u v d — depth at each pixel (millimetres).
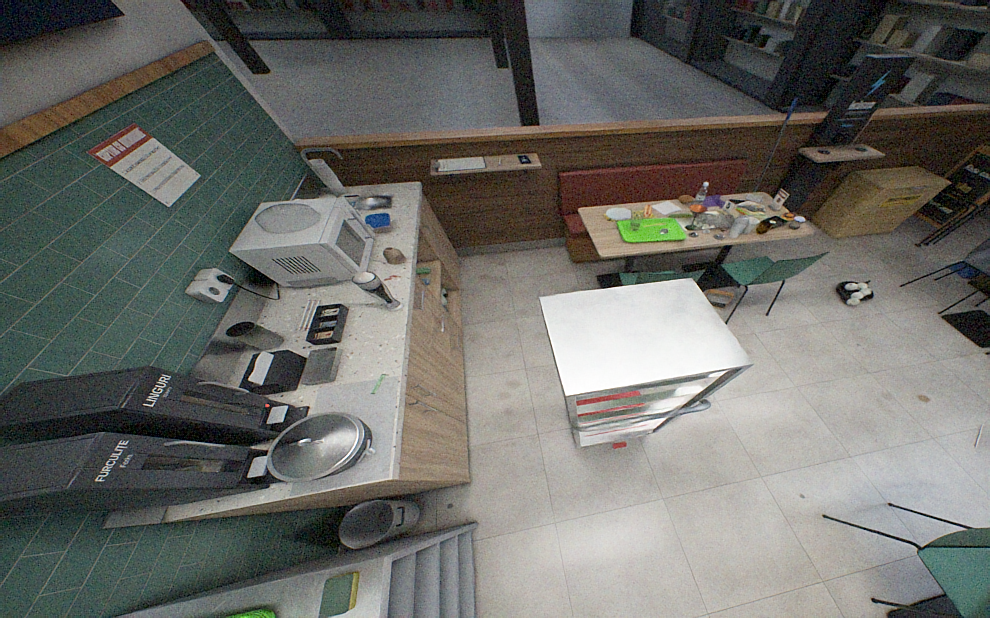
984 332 2460
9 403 654
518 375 2151
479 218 2607
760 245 3142
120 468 628
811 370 2224
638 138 2242
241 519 1075
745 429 1943
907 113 2457
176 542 895
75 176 883
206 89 1373
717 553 1545
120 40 1092
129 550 802
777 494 1716
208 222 1228
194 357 1060
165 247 1059
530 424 1936
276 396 1110
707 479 1757
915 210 3063
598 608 1408
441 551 1283
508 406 2007
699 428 1942
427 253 2096
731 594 1448
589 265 2895
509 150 2145
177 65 1255
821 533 1606
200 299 1121
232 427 868
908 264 2999
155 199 1066
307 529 1310
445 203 2420
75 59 955
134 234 983
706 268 2879
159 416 719
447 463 1424
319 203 1437
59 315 787
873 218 3052
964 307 2650
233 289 1259
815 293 2721
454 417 1662
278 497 912
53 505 633
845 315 2565
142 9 1195
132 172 1017
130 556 801
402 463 1063
